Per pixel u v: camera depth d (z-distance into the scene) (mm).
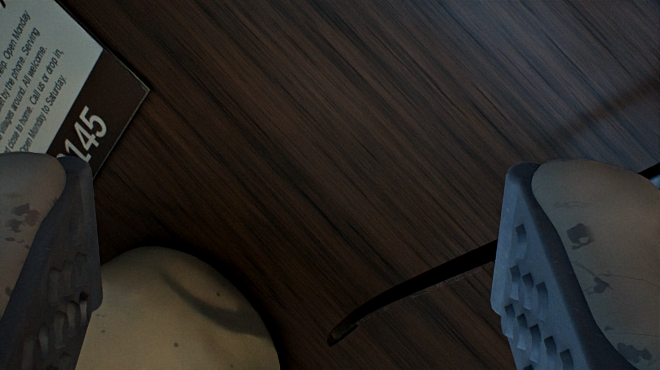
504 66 253
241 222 319
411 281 250
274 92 291
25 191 92
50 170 95
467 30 254
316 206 302
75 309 94
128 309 305
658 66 235
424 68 264
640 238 90
